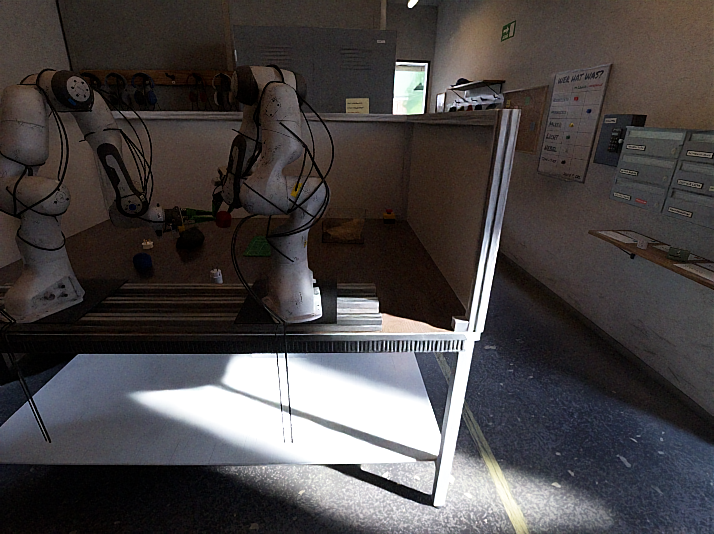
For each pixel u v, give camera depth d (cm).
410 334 105.1
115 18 242.4
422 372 215.1
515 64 360.4
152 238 182.1
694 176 158.6
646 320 214.9
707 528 129.7
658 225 206.1
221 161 208.8
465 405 190.3
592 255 260.2
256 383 170.1
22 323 97.8
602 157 236.6
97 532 126.4
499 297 308.7
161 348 100.4
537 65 322.7
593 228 258.8
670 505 138.6
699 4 177.0
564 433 173.1
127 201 121.2
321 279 128.2
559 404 191.3
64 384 165.4
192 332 103.3
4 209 96.8
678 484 147.0
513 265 371.9
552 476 151.4
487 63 422.9
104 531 126.9
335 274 143.9
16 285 99.9
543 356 231.2
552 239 307.3
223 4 244.7
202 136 203.1
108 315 103.3
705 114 177.1
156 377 172.2
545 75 311.3
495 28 400.3
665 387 201.3
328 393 164.9
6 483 141.9
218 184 142.4
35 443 134.4
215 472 151.0
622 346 232.5
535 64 325.8
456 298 126.2
